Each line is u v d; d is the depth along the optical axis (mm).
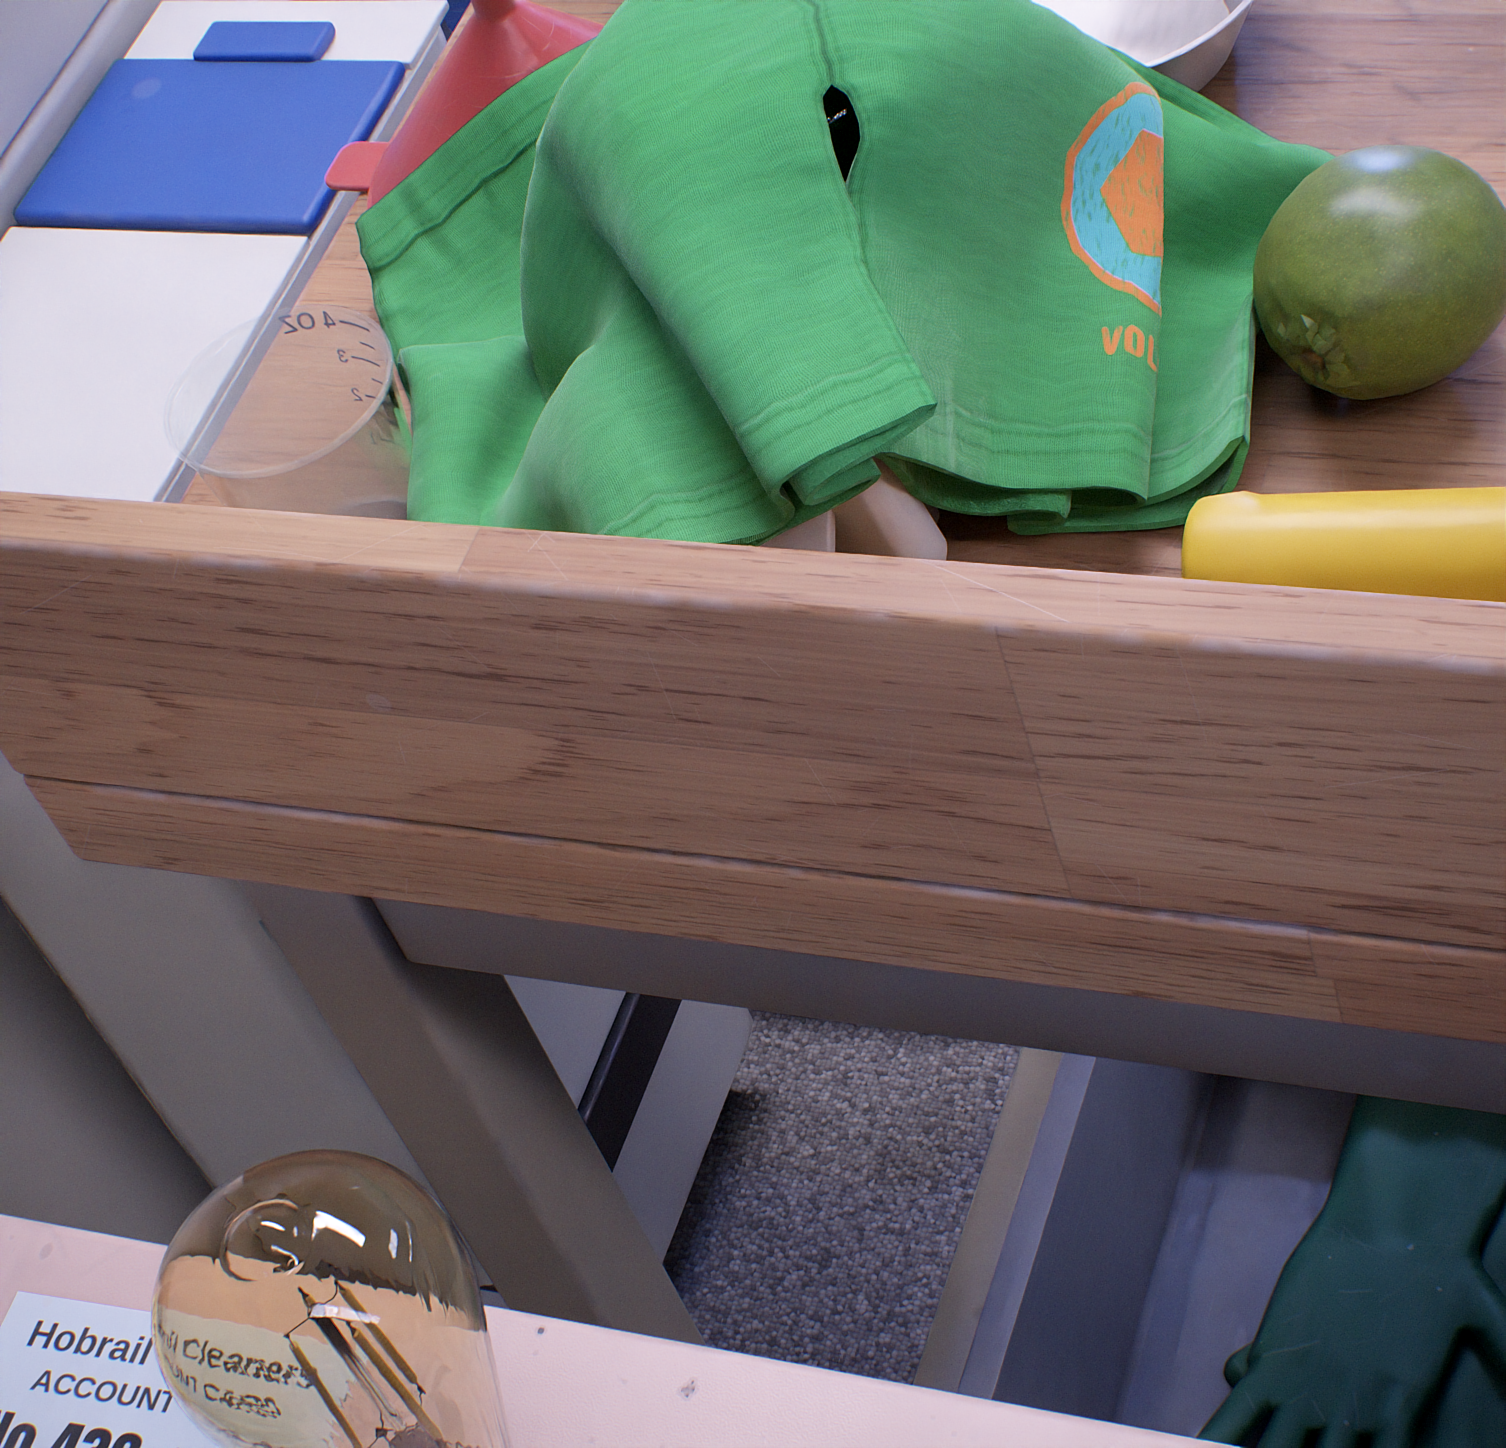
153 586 739
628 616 686
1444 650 611
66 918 1084
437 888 811
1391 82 881
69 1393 748
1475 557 712
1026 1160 1526
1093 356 776
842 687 681
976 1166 1744
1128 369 775
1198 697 643
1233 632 628
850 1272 1720
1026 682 658
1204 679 637
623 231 743
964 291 763
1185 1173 1470
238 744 785
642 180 738
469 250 907
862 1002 837
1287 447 797
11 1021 1121
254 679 758
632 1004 1308
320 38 1087
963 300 763
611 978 872
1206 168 826
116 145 1081
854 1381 698
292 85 1077
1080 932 728
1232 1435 1358
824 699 687
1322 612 626
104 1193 1185
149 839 841
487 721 739
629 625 688
